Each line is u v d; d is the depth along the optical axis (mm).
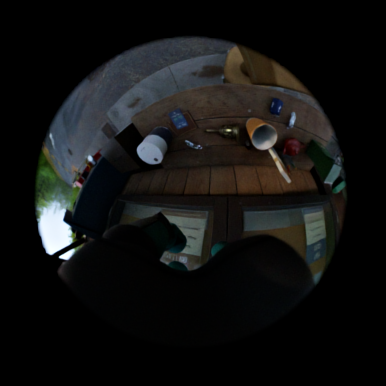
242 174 433
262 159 380
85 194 342
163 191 528
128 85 431
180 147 433
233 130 252
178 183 523
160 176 603
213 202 308
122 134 305
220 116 259
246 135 300
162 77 437
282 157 311
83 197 326
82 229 281
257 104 165
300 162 268
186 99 216
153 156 324
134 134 375
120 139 302
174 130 341
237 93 158
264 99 135
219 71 336
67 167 2333
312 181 234
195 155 469
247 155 392
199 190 461
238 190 399
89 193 374
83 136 947
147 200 400
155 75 397
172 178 558
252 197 272
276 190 330
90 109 484
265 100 136
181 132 348
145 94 619
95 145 1307
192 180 505
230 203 288
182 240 81
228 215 273
